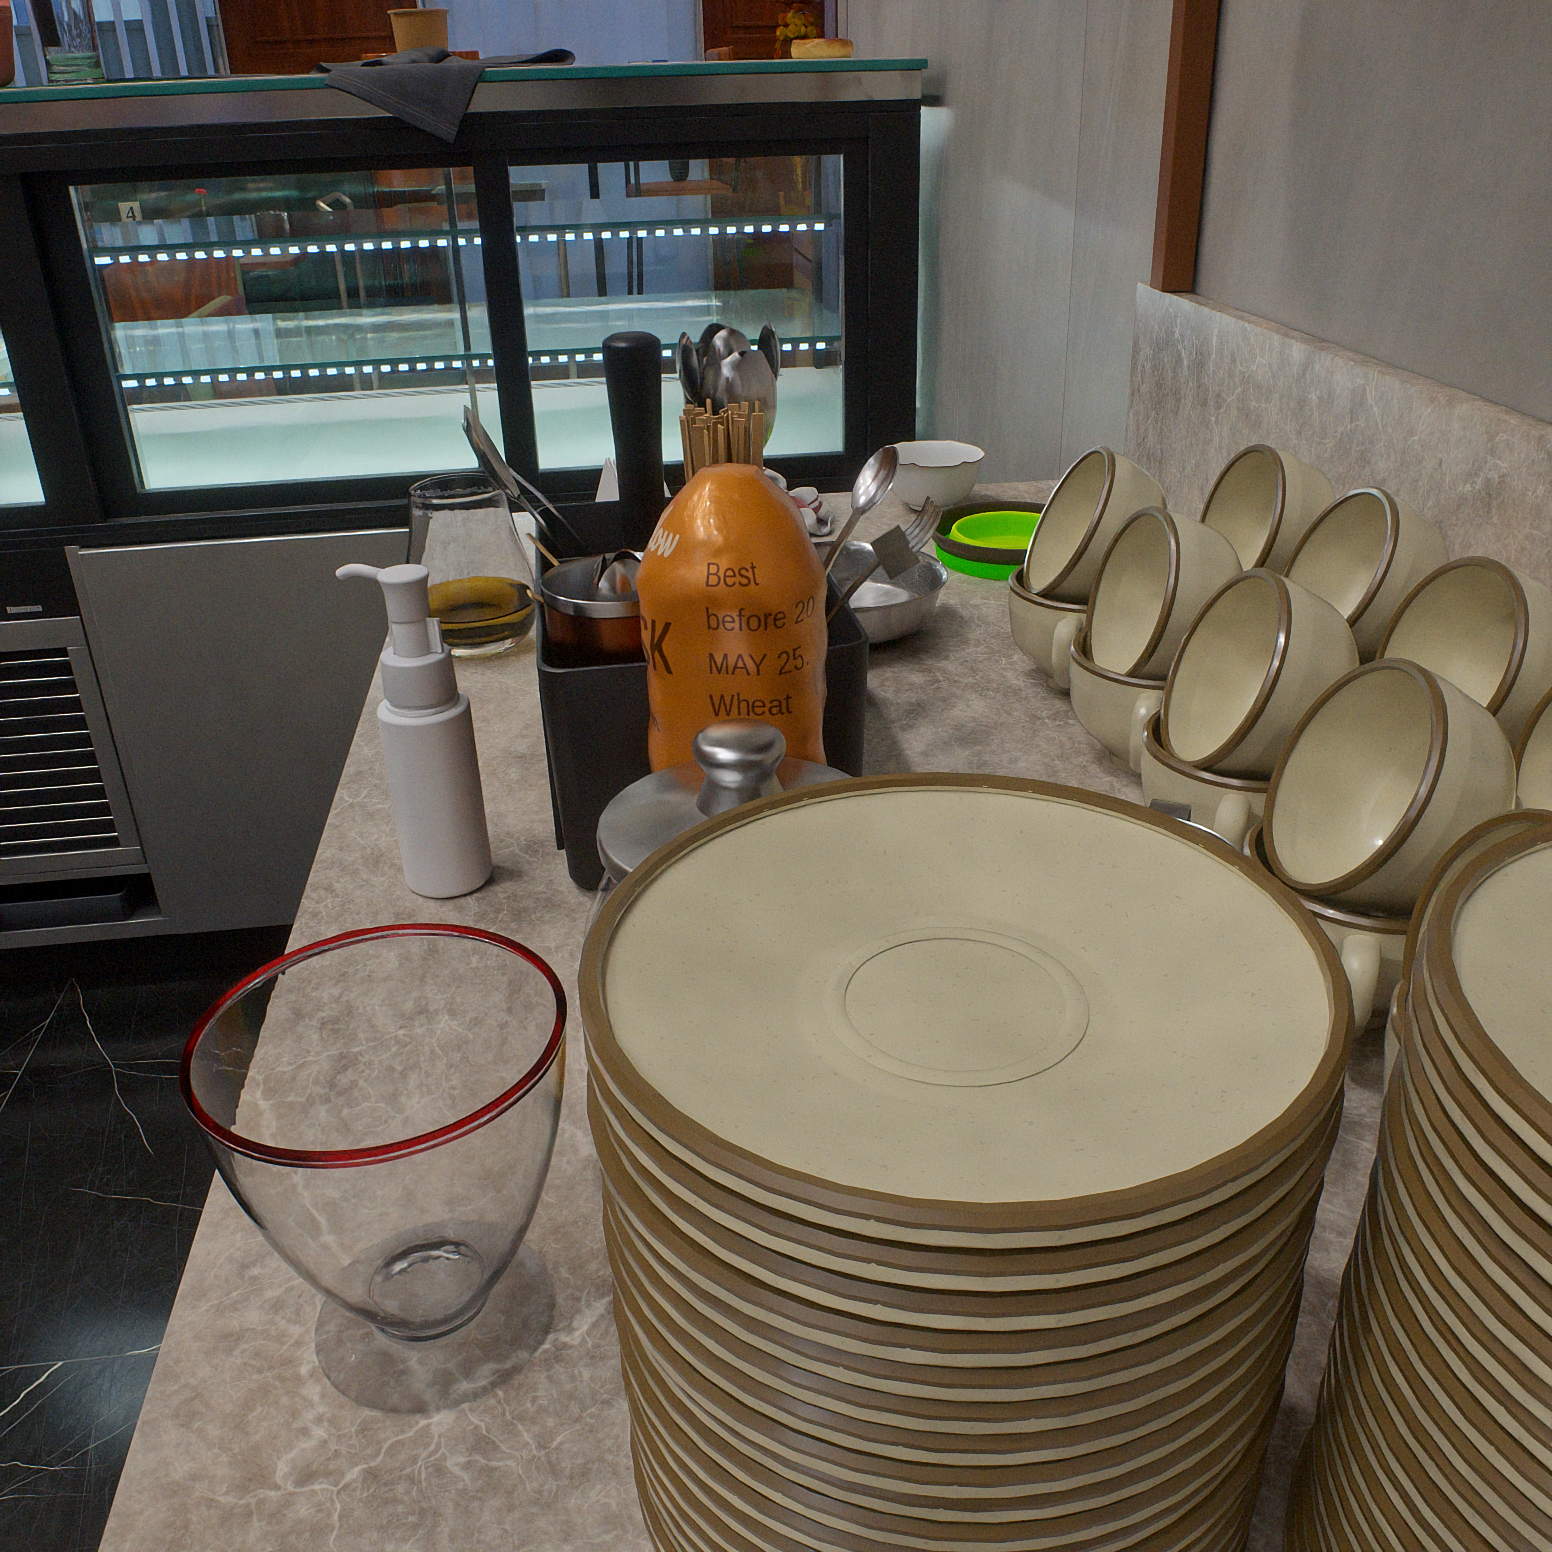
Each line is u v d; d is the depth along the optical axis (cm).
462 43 581.2
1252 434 97.6
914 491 112.1
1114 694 68.0
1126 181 121.6
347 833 68.2
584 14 584.0
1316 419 88.6
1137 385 117.8
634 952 28.8
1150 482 75.9
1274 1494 35.5
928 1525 24.9
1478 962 25.0
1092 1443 24.0
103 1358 157.4
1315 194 90.2
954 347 185.3
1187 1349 23.8
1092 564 74.8
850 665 59.2
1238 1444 26.6
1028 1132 24.8
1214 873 31.0
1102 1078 26.2
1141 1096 25.5
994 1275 21.8
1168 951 29.5
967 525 105.6
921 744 75.7
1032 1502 24.5
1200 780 58.2
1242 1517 29.2
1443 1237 23.3
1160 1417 24.3
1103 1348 23.0
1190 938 29.6
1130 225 121.7
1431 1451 24.2
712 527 47.4
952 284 183.5
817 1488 25.3
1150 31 113.5
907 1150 24.2
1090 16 126.3
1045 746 75.1
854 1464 24.4
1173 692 63.6
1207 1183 21.9
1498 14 70.2
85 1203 179.7
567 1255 43.5
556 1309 41.6
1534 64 67.9
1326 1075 24.0
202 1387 39.2
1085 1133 24.6
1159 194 107.7
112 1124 193.5
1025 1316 22.3
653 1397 28.5
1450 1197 23.1
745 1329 24.3
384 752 60.1
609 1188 27.4
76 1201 180.0
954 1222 21.4
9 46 170.7
